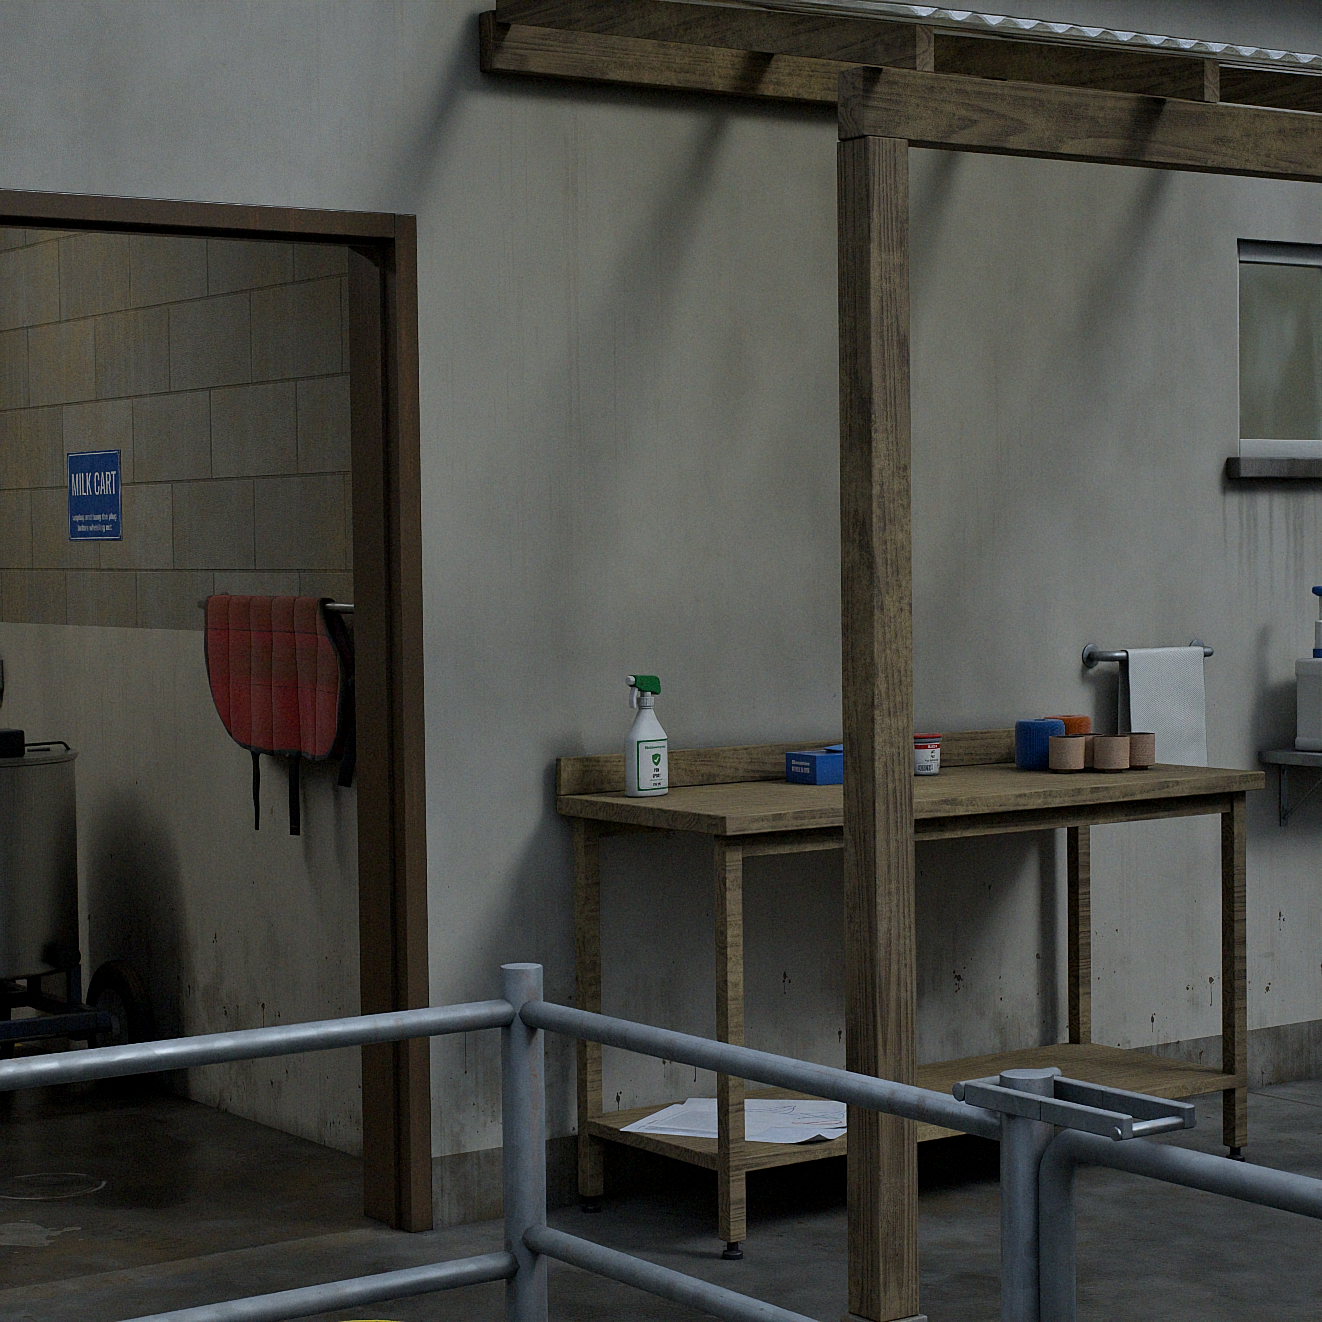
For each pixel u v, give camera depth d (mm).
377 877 5959
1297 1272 5500
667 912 6245
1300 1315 5200
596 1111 6048
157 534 7393
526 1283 2549
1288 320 9250
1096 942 6988
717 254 6275
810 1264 5603
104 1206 6172
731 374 6305
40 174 5368
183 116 5532
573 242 6057
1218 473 7187
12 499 8157
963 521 6705
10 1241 5873
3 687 8258
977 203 6703
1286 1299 5308
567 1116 6108
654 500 6195
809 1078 2202
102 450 7644
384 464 5862
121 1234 5920
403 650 5845
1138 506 7030
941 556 6669
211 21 5561
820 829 5747
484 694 5960
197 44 5545
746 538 6341
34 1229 5973
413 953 5878
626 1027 2408
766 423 6365
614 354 6125
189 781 7290
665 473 6210
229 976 7143
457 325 5899
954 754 6656
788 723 6423
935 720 6672
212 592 7147
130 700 7561
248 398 6953
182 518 7271
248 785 7024
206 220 5566
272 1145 6772
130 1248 5801
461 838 5937
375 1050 5991
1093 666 6952
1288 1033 7389
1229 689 7230
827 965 6506
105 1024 7263
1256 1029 7320
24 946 7197
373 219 5779
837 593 6494
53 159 5382
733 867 5614
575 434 6073
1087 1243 5743
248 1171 6496
